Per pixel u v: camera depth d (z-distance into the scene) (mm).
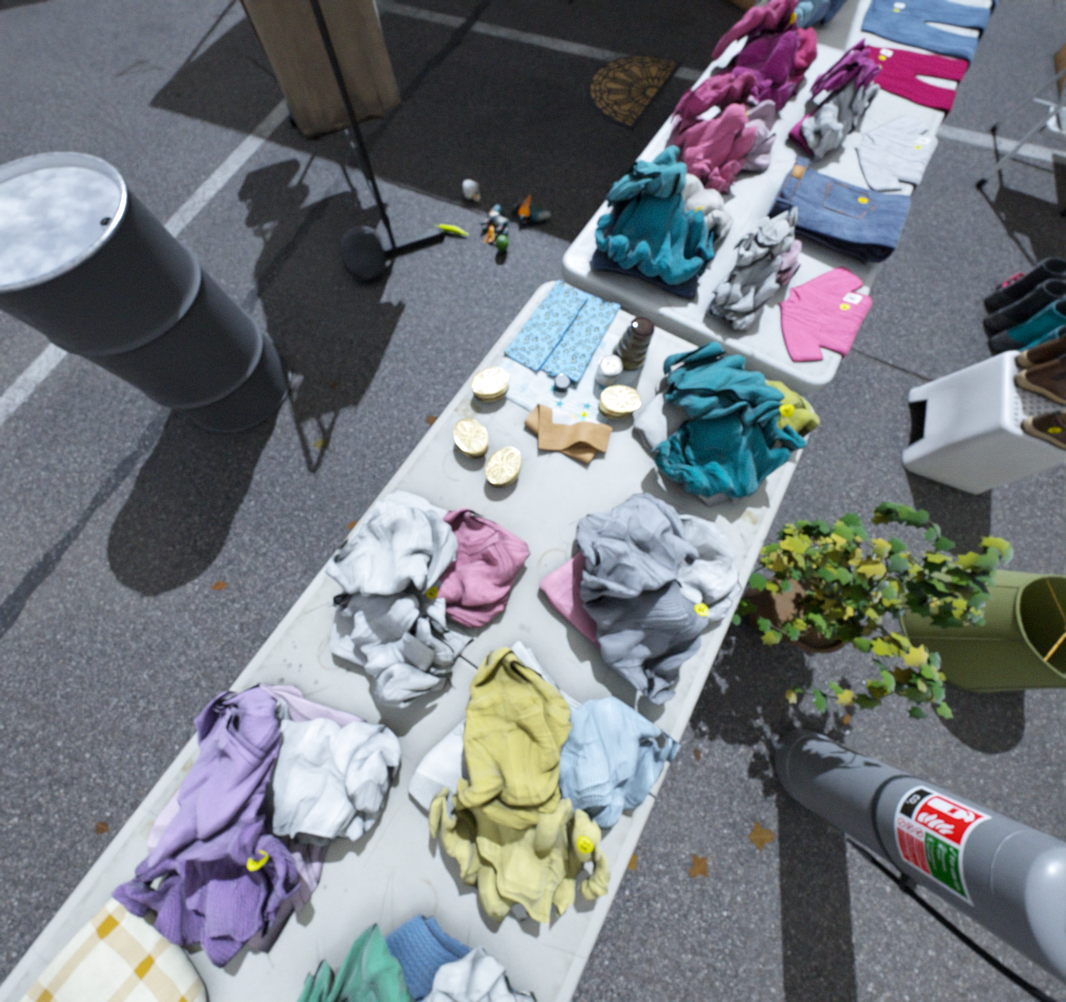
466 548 708
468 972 504
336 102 1333
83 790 1149
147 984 528
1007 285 1628
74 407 1575
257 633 1287
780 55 1102
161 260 1013
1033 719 1183
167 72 2320
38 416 1563
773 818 1110
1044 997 585
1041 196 1906
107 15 2533
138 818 626
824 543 871
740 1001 987
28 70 2342
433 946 548
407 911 585
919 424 1510
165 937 524
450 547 672
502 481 771
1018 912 601
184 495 1447
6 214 930
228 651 1270
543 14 2482
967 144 2036
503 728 577
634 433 841
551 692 581
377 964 513
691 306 951
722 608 687
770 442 747
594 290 1003
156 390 1235
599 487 801
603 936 1031
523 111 2164
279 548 1378
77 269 868
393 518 684
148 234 979
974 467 1322
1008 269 1758
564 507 788
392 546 668
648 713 667
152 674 1250
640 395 871
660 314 950
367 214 1915
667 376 887
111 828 1119
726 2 2505
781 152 1130
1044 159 1992
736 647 1257
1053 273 1490
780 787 1134
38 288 856
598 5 2510
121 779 1157
